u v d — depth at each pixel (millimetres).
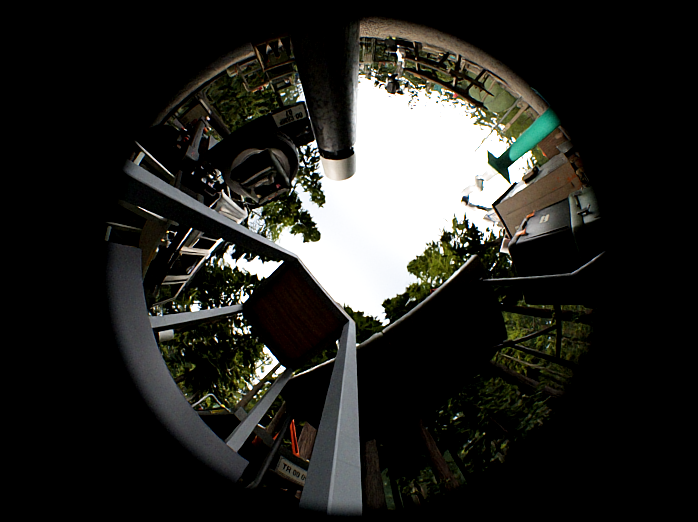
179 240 907
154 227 267
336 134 480
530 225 330
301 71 170
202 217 124
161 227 264
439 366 447
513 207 621
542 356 175
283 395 425
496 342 451
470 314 474
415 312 480
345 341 302
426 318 475
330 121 398
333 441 60
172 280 1182
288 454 266
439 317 451
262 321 504
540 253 247
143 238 262
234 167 758
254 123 642
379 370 450
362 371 449
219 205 1105
